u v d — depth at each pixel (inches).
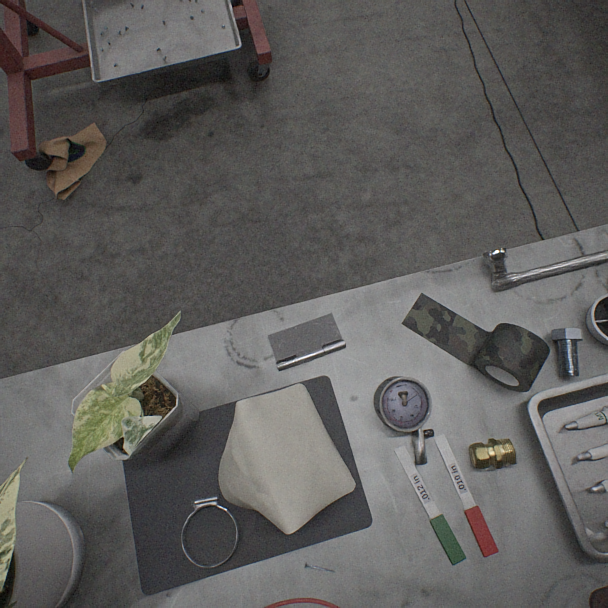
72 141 67.21
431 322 22.18
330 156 67.17
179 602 19.15
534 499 19.60
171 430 19.61
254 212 65.02
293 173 66.63
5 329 61.68
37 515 18.09
